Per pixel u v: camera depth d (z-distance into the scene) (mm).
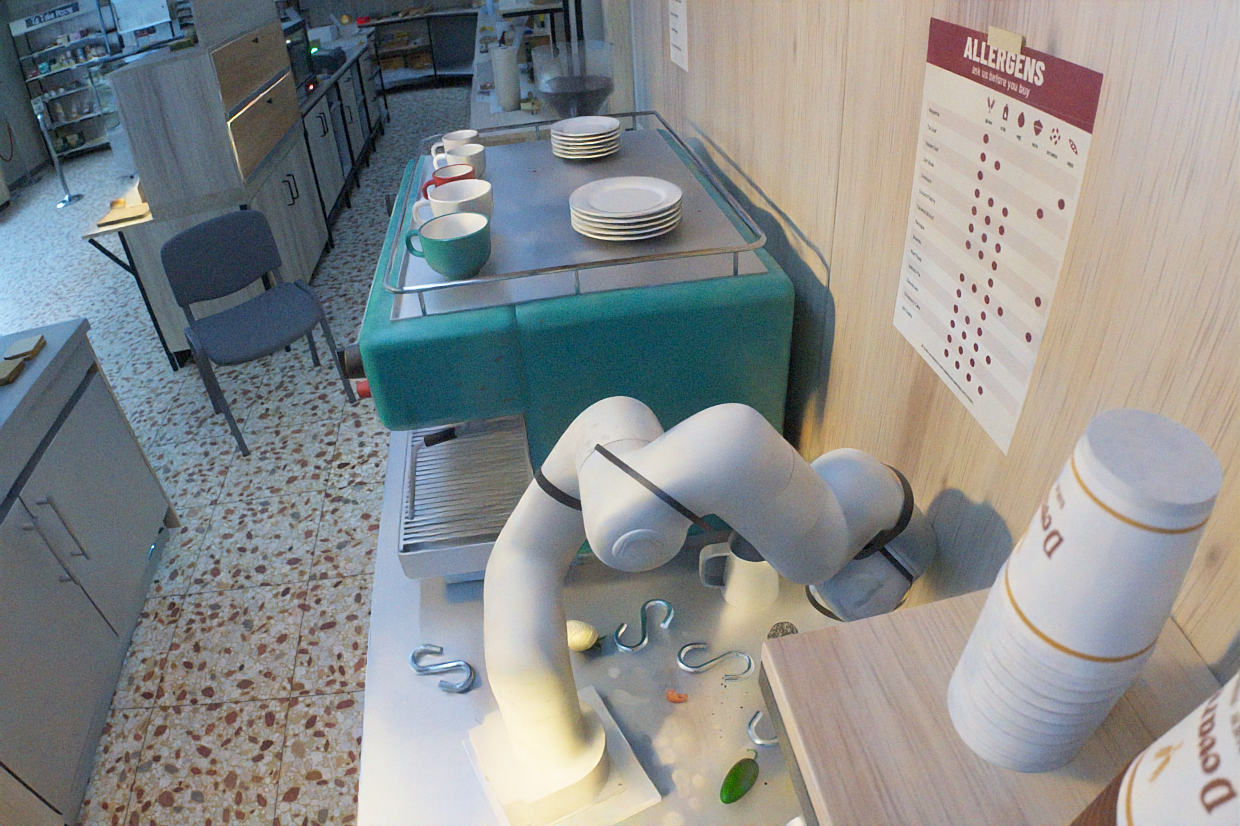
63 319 4044
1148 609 244
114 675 1934
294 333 2713
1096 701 274
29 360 1764
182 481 2705
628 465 558
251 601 2208
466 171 1074
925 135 585
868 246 743
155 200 2881
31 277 4736
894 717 351
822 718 355
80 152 8199
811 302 933
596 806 785
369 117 5991
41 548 1631
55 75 7507
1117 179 381
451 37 8398
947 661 375
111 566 1958
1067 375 463
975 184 528
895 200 667
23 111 7401
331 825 1616
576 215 926
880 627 398
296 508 2556
